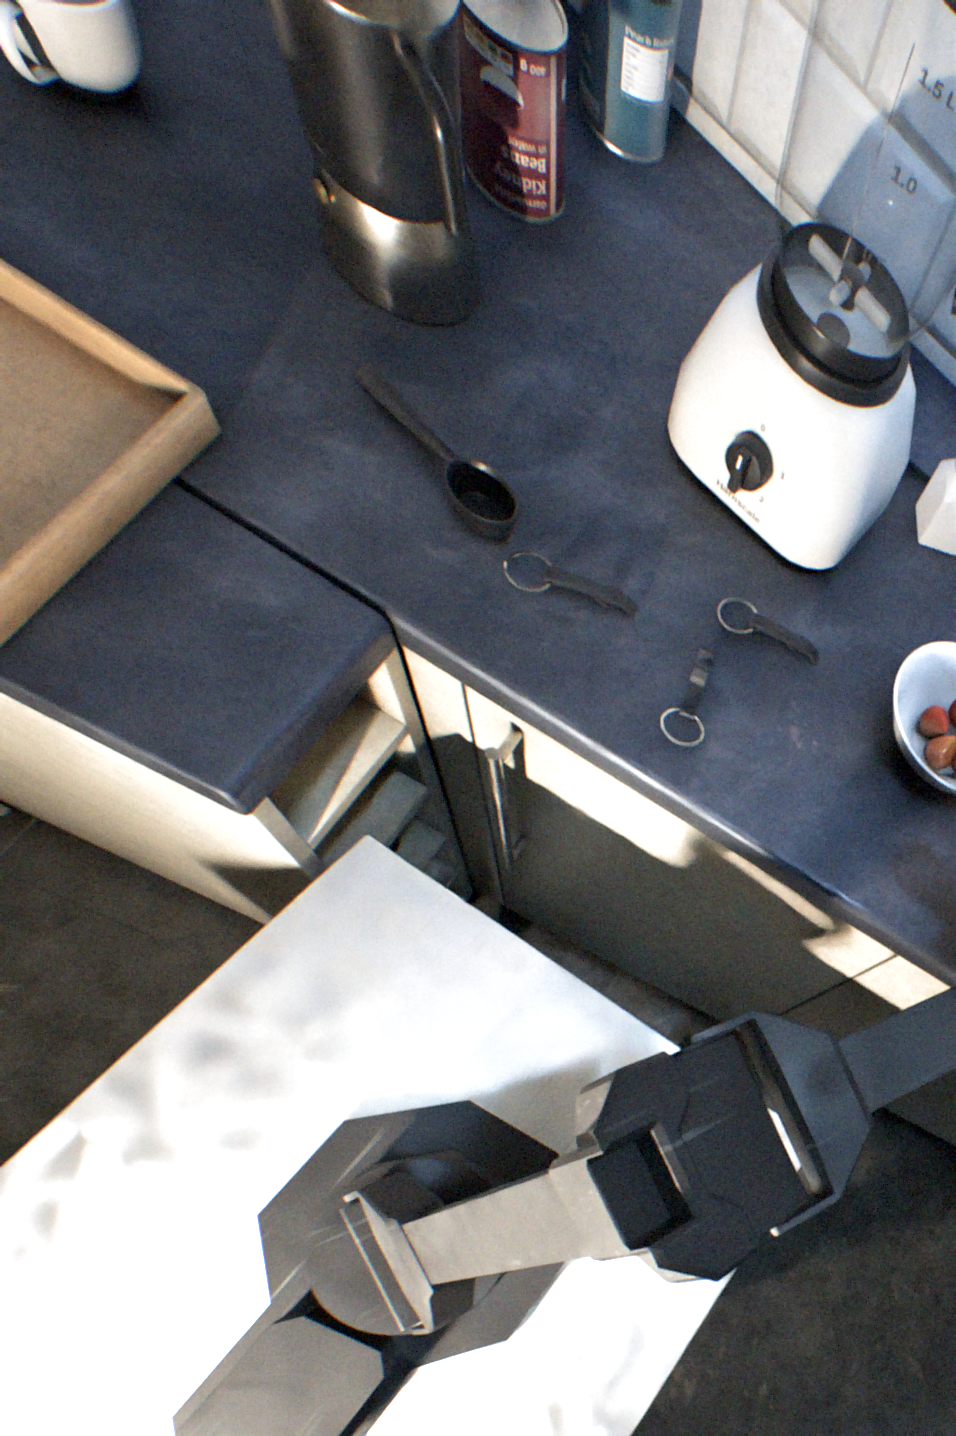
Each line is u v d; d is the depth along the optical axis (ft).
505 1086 2.067
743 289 1.771
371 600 1.703
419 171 1.557
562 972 2.174
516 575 1.851
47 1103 3.423
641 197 2.154
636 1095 0.952
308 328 1.713
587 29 1.933
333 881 1.949
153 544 1.529
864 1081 1.199
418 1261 1.420
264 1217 1.772
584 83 2.036
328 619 1.653
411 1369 1.862
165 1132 1.734
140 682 1.490
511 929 4.408
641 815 2.294
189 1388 1.695
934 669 2.258
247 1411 1.605
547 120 1.810
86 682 1.453
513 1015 2.100
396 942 1.995
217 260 1.649
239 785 1.549
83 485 1.471
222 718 1.543
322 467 1.688
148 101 1.630
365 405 1.746
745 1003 3.822
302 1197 1.810
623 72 1.972
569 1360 2.049
